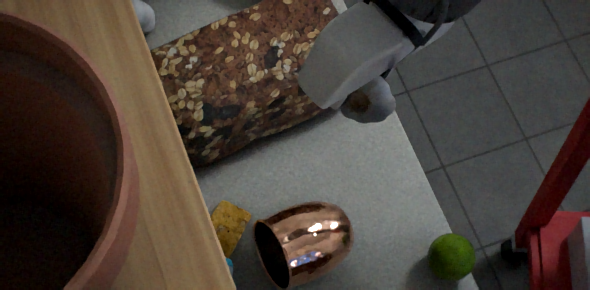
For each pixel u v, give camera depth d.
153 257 0.517
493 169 2.280
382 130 1.304
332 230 1.160
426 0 0.864
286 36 1.214
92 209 0.479
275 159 1.284
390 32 0.914
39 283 0.504
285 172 1.276
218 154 1.250
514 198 2.250
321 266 1.159
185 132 1.177
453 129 2.321
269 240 1.217
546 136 2.318
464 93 2.362
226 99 1.188
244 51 1.207
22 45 0.431
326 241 1.154
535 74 2.387
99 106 0.426
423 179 1.276
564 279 1.939
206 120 1.179
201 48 1.209
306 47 1.209
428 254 1.193
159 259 0.516
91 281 0.374
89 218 0.492
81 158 0.458
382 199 1.263
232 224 1.235
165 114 0.552
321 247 1.151
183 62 1.203
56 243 0.513
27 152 0.485
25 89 0.446
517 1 2.474
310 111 1.266
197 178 1.271
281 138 1.297
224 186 1.267
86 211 0.491
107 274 0.386
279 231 1.144
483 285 2.163
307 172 1.277
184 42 1.211
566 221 1.990
